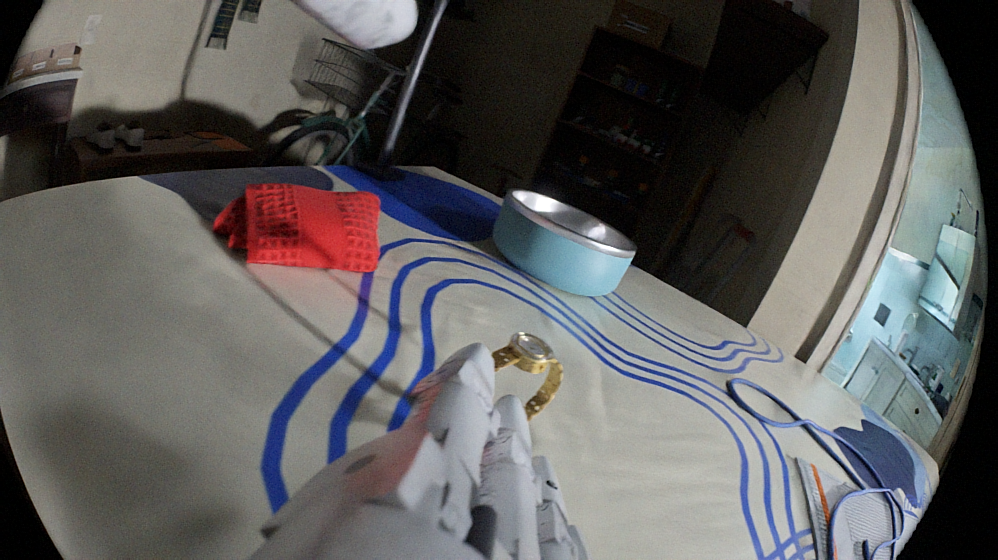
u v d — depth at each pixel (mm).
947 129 1174
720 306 1016
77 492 80
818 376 569
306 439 169
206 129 1595
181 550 94
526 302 401
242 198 314
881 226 547
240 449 148
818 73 771
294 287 275
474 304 357
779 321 699
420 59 563
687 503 209
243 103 1709
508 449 80
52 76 577
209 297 225
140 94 1196
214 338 198
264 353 206
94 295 171
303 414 182
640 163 2639
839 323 626
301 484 147
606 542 170
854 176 574
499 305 373
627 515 190
